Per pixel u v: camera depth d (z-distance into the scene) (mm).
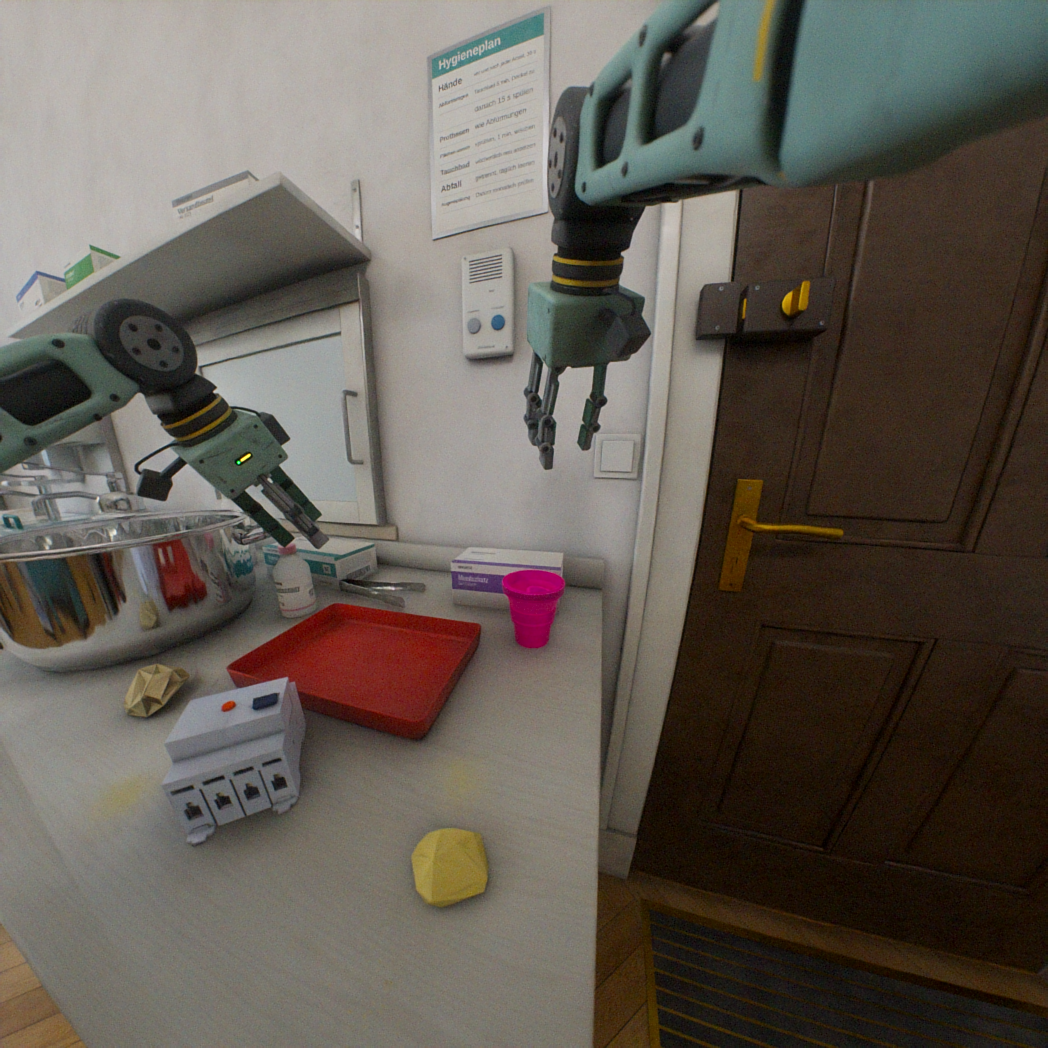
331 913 158
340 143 556
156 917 149
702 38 95
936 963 579
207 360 777
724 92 83
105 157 748
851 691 535
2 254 1037
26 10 706
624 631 631
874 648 514
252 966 135
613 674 674
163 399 257
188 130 648
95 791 212
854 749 559
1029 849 494
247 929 148
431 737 280
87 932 140
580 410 560
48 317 701
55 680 328
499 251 506
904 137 56
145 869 169
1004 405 382
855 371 425
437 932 152
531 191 485
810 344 431
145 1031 112
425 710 310
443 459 667
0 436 173
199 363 790
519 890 170
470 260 524
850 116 59
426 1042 116
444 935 151
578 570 616
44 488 1188
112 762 236
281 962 138
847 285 407
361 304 602
